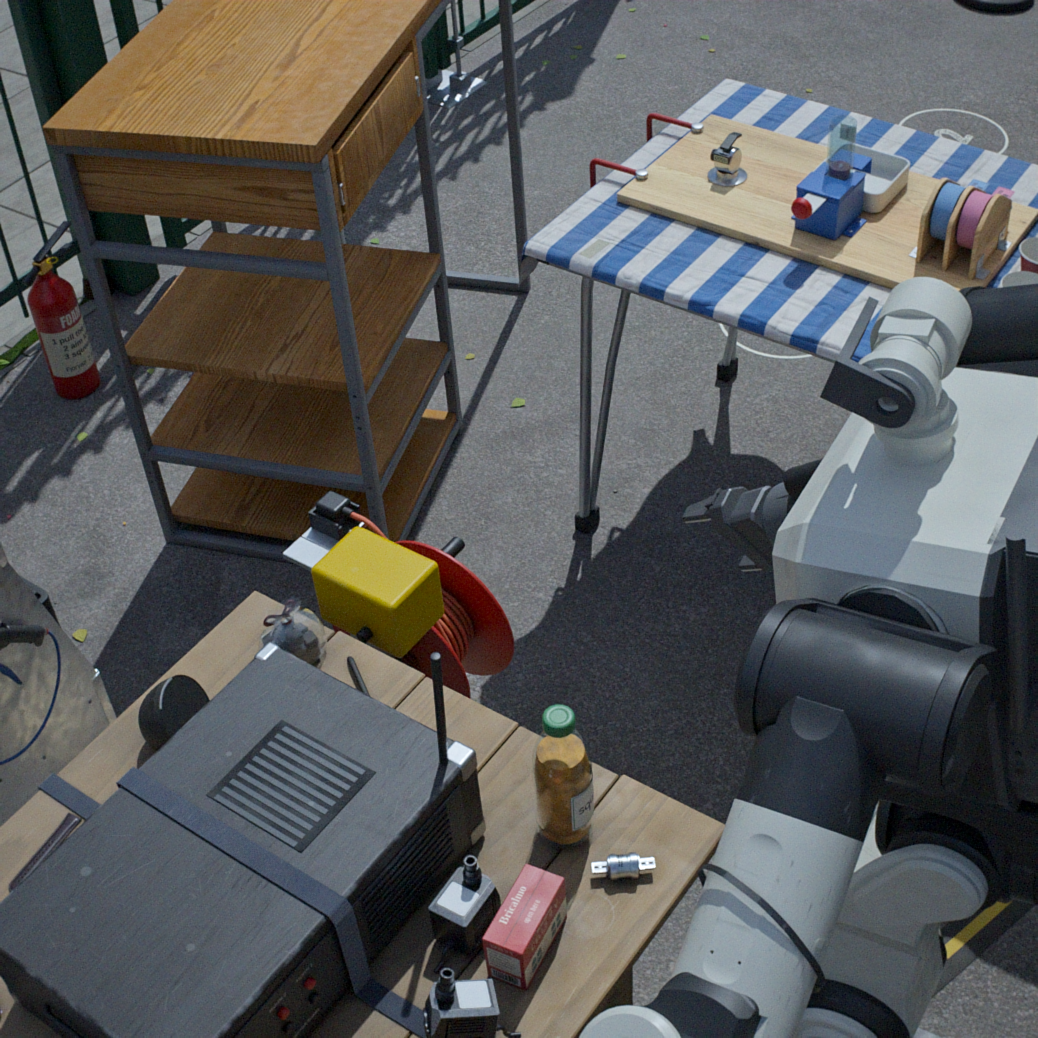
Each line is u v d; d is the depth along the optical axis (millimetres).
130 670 2880
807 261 2505
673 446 3256
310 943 1423
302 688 1646
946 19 4709
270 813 1525
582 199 2688
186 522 3109
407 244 3897
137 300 3796
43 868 1489
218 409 3036
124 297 3811
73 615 2997
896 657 956
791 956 936
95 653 2918
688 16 4798
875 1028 1537
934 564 1031
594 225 2623
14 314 3788
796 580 1096
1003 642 1061
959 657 945
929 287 1080
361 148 2504
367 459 2795
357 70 2507
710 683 2771
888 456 1119
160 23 2714
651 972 2346
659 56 4597
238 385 3089
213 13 2727
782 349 3481
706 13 4809
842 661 964
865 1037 1530
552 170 4125
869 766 957
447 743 1541
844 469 1121
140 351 2826
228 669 1874
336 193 2439
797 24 4720
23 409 3500
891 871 1330
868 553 1056
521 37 4749
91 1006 1371
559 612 2924
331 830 1507
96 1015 1364
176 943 1418
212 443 2960
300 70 2523
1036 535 1016
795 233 2538
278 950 1408
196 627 2953
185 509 3111
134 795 1551
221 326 2866
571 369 3472
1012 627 999
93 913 1447
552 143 4234
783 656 980
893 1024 1537
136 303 3787
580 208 2667
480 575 3010
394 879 1517
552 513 3127
